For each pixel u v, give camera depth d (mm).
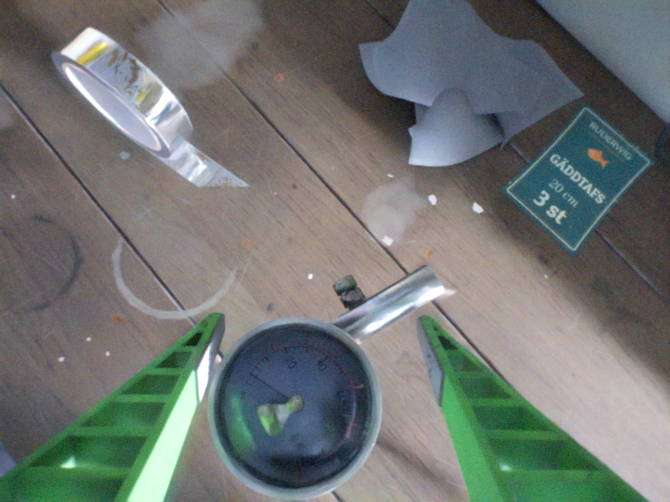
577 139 443
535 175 430
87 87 376
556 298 405
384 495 355
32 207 386
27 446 343
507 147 438
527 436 117
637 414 386
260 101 428
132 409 127
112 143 406
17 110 406
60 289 372
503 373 385
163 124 338
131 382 135
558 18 474
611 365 395
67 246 381
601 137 446
